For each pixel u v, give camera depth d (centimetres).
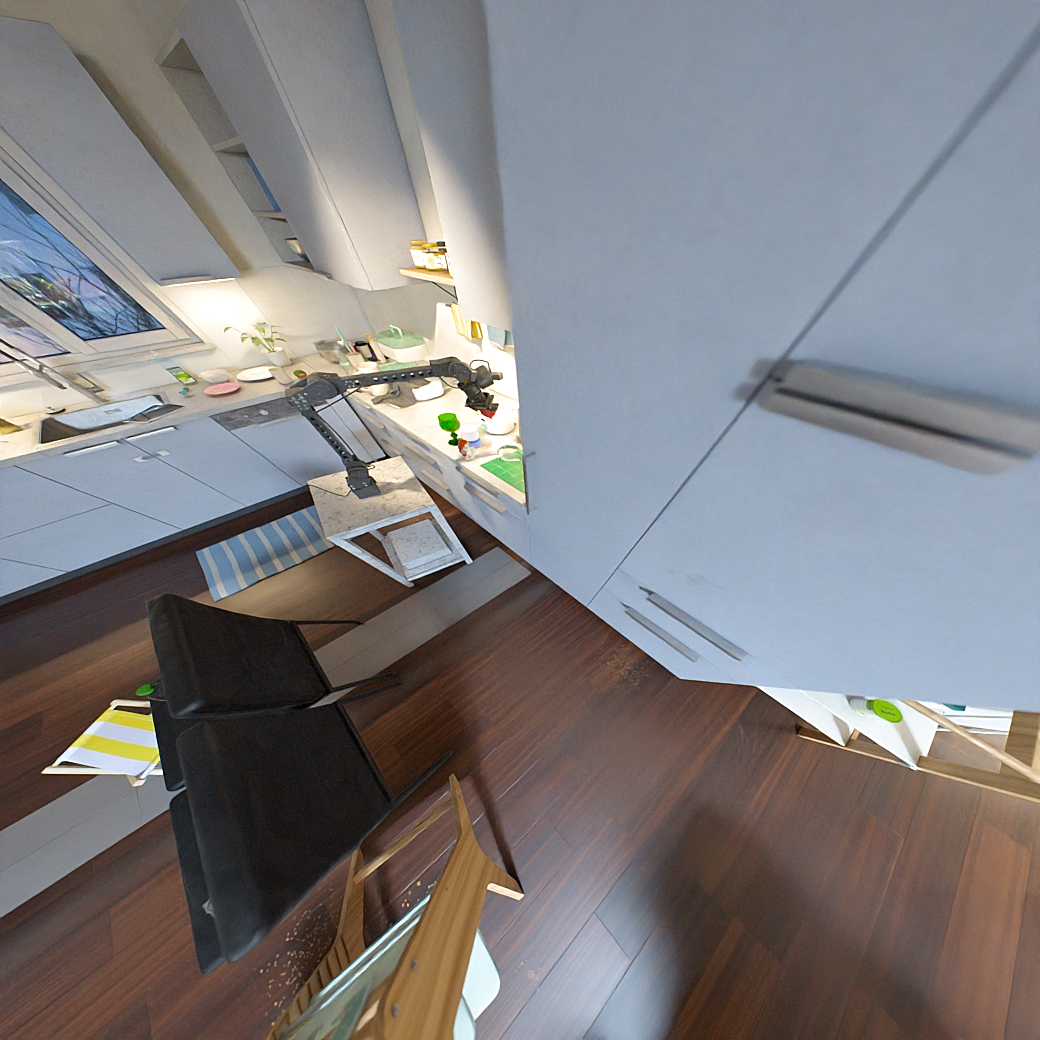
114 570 188.6
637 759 123.1
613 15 22.5
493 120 52.4
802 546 43.7
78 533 165.7
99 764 109.4
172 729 96.0
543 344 50.0
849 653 52.5
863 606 43.9
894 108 18.1
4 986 89.2
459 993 58.9
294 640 117.3
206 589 178.7
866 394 25.7
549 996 87.1
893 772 119.4
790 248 24.7
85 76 97.4
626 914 96.8
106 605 172.4
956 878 101.0
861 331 25.2
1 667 150.2
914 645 42.7
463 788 117.7
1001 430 22.2
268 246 164.9
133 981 89.5
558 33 25.0
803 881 100.9
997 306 20.3
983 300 20.5
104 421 167.4
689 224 27.7
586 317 41.3
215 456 177.7
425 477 208.3
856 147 19.7
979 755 122.6
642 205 29.0
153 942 94.2
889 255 21.8
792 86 19.7
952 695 44.3
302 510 221.3
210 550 197.2
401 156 102.9
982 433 22.9
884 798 114.4
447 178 65.9
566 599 171.6
